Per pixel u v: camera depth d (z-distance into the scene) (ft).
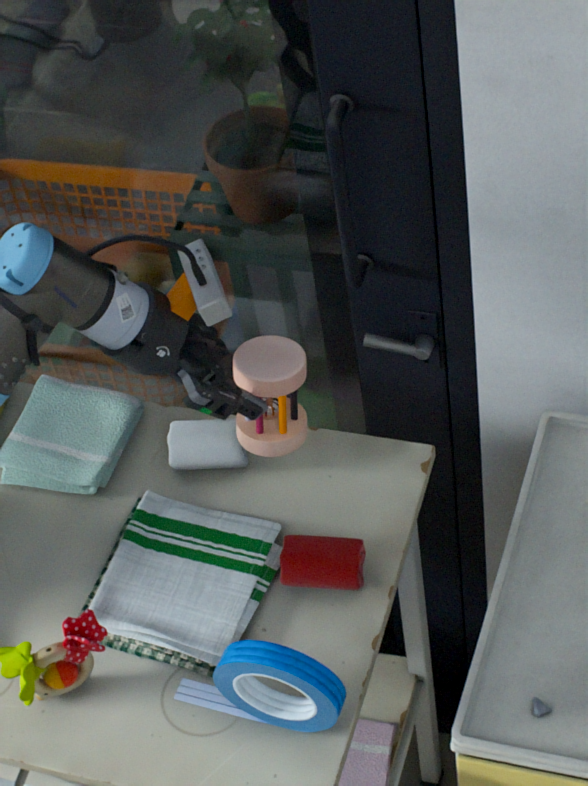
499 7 4.383
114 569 5.380
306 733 4.979
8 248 4.522
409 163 5.115
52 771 5.006
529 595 5.137
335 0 4.667
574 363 5.486
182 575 5.351
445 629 7.362
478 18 4.436
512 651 5.016
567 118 4.634
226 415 4.926
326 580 5.202
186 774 4.934
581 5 4.295
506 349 5.530
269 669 4.705
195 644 5.163
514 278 5.239
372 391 6.108
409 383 6.007
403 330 5.776
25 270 4.454
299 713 4.924
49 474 5.654
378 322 5.780
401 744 6.548
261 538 5.412
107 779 4.952
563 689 4.908
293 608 5.275
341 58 4.843
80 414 5.817
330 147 4.958
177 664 5.165
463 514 6.538
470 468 6.276
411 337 5.779
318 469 5.620
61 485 5.661
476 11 4.418
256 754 4.952
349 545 5.209
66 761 5.008
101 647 5.003
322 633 5.202
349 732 4.964
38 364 4.624
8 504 5.681
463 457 6.232
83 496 5.665
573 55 4.442
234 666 4.769
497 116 4.707
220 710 5.063
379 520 5.455
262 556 5.365
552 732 4.819
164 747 5.003
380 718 6.582
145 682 5.161
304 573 5.207
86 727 5.079
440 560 6.909
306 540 5.242
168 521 5.497
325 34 4.784
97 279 4.606
